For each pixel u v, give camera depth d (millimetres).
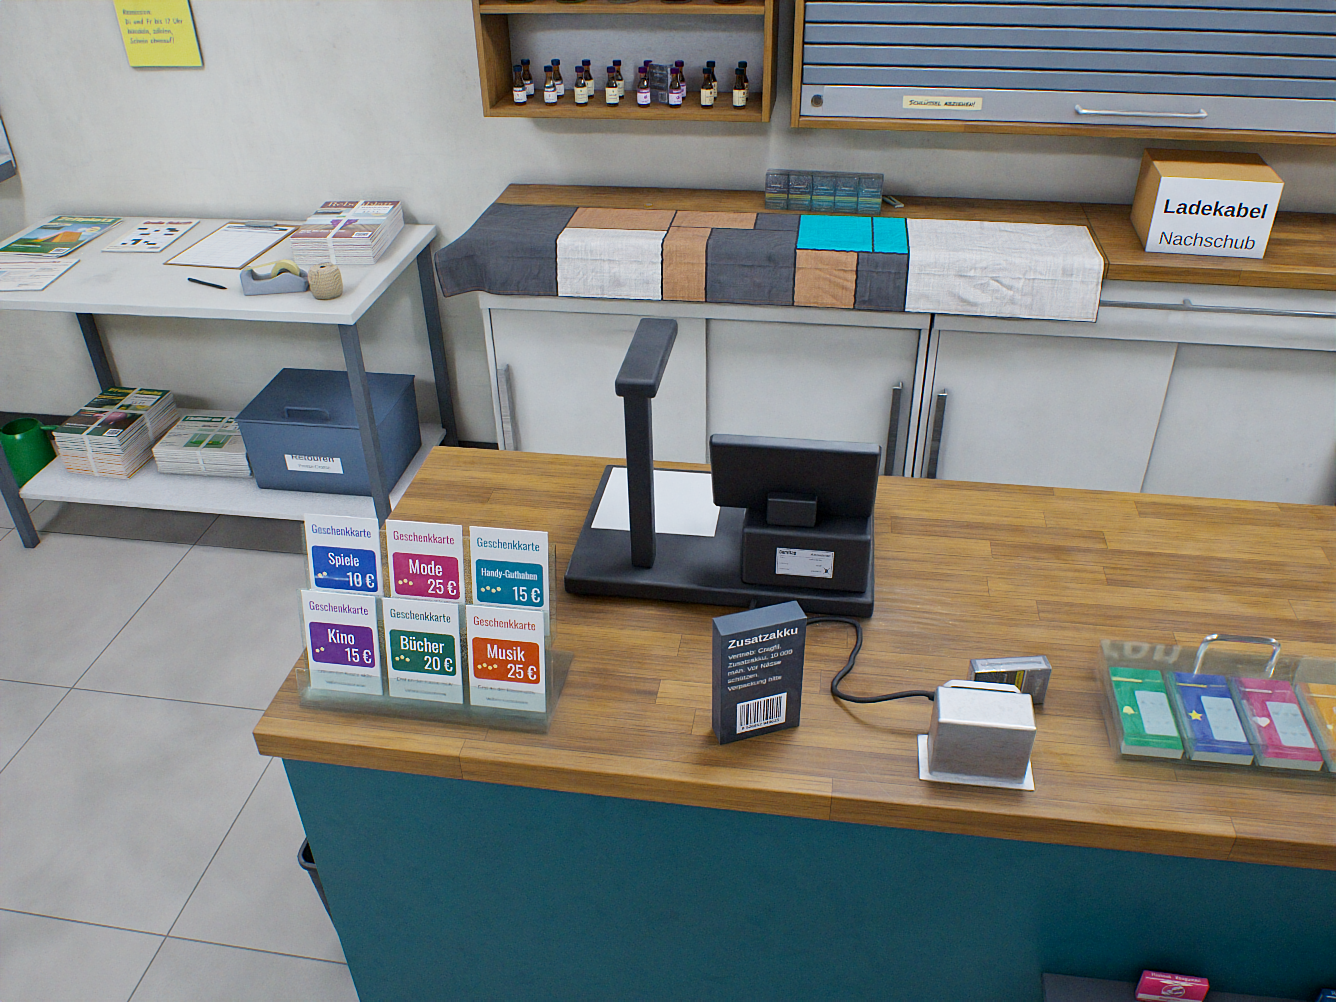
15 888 2146
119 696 2605
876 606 1401
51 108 2982
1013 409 2621
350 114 2860
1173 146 2579
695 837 1252
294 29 2758
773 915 1309
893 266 2417
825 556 1342
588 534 1490
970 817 1129
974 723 1111
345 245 2727
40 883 2156
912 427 2688
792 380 2697
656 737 1219
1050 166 2652
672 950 1382
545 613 1223
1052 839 1128
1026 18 2261
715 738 1216
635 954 1400
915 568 1465
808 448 1263
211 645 2755
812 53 2369
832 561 1345
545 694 1280
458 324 3159
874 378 2658
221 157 2985
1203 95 2291
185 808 2314
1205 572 1443
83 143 3026
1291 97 2260
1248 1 2174
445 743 1218
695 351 2672
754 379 2712
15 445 3305
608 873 1314
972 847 1188
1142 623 1360
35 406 3582
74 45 2870
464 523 1576
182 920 2082
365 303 2568
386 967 1514
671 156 2789
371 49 2756
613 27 2618
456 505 1615
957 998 1345
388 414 2929
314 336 3259
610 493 1570
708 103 2514
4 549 3122
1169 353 2480
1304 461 2595
